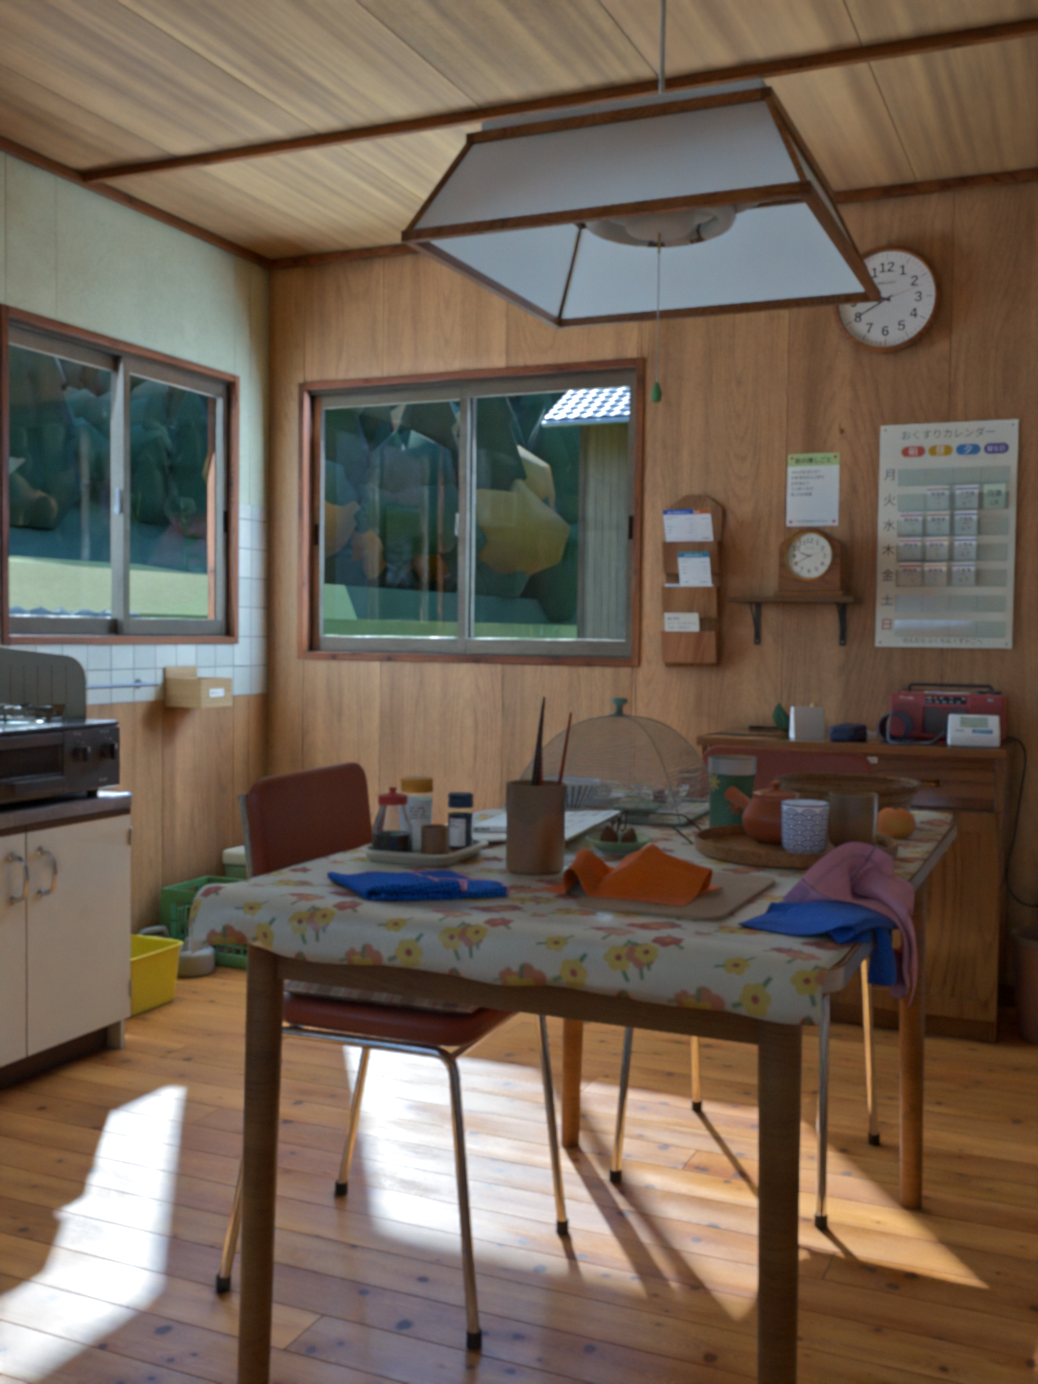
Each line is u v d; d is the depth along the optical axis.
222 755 4.417
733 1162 2.571
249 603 4.531
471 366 4.282
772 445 3.900
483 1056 3.193
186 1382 1.797
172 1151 2.589
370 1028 1.949
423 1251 2.185
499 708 4.286
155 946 3.683
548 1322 1.966
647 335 4.041
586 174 1.733
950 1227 2.300
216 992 3.723
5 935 2.833
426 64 2.966
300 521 4.557
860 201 3.769
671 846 2.027
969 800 3.349
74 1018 3.034
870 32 2.780
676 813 2.400
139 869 4.050
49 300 3.636
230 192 3.854
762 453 3.912
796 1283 1.374
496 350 4.245
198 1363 1.844
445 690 4.363
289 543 4.585
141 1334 1.917
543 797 1.759
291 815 2.089
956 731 3.383
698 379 3.982
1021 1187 2.472
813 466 3.852
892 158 3.510
